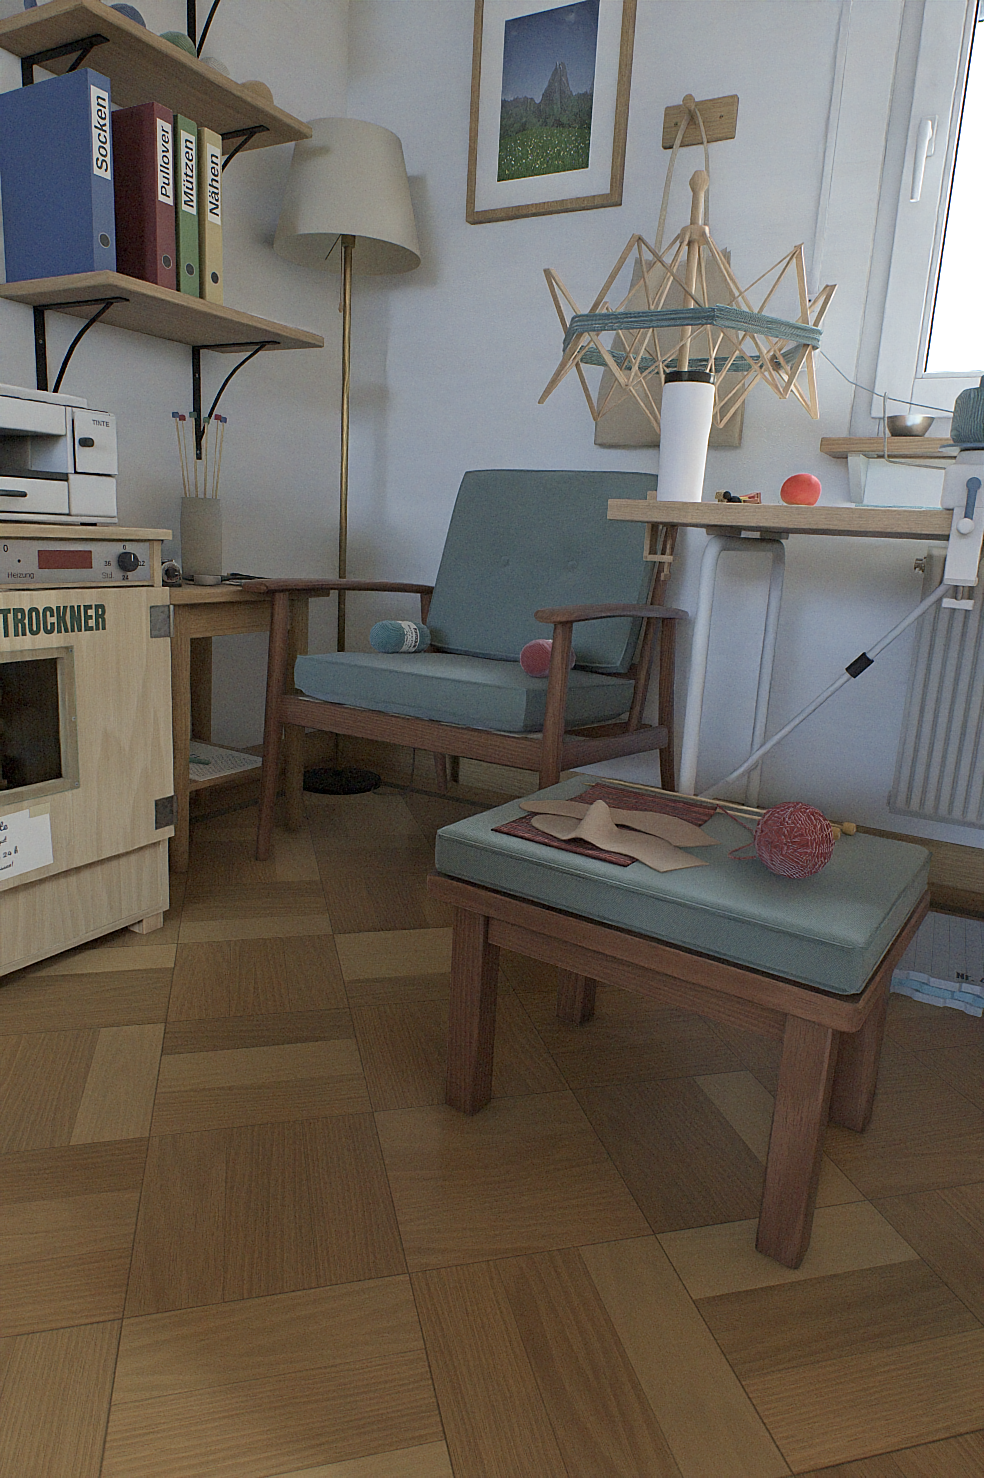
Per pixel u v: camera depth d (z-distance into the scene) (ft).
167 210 5.589
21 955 4.419
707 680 7.172
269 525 7.920
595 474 6.742
